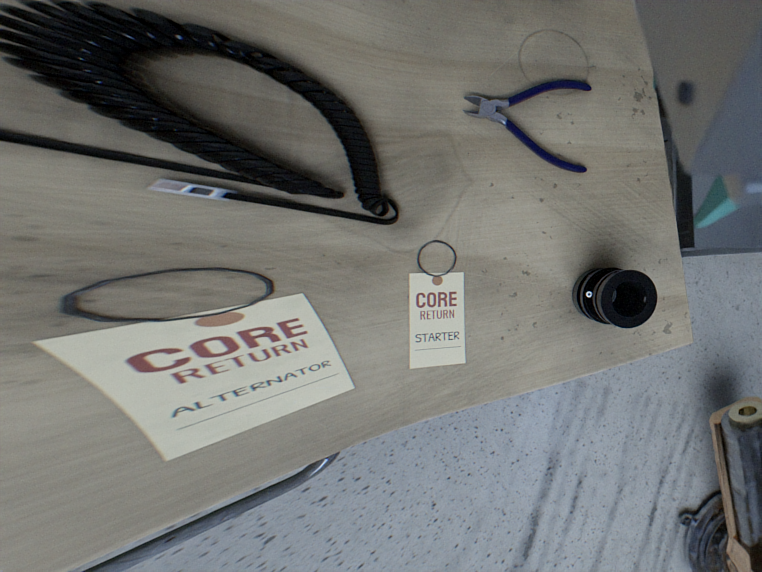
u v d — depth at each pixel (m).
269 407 0.311
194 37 0.305
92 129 0.301
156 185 0.303
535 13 0.412
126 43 0.299
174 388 0.302
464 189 0.373
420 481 1.053
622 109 0.458
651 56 0.129
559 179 0.418
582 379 1.285
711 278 1.550
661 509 1.395
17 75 0.300
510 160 0.395
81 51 0.295
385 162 0.341
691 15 0.100
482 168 0.382
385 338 0.335
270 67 0.311
